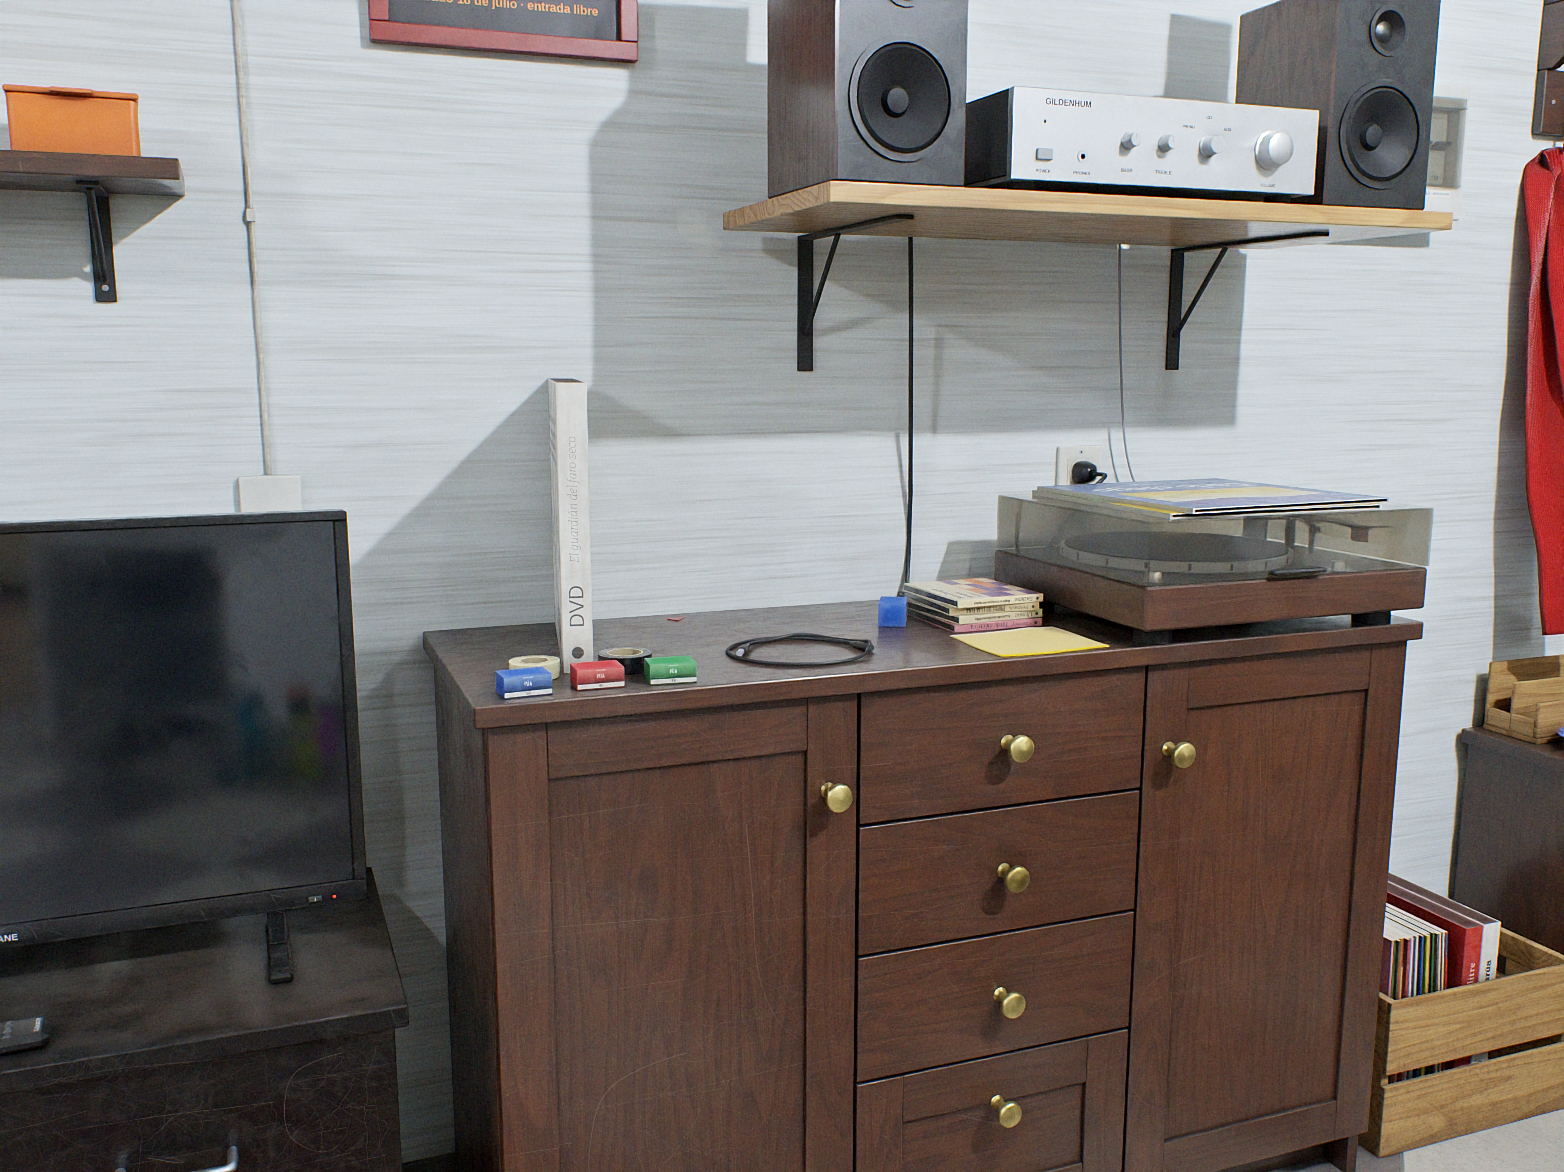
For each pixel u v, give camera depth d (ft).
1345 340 7.186
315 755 4.824
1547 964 6.921
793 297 6.044
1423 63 5.633
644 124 5.686
